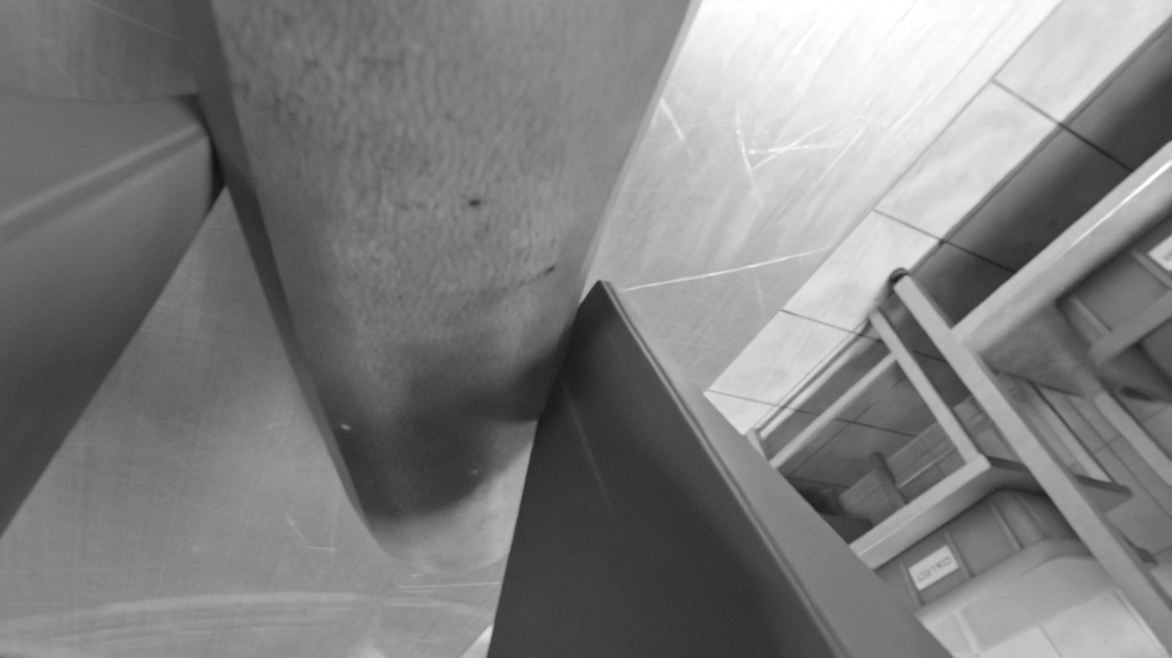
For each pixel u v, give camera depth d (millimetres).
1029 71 1181
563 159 56
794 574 57
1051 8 109
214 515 169
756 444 1821
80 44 88
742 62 106
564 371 103
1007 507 1303
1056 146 1319
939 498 1322
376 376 81
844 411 1887
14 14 84
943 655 60
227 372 134
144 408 137
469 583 222
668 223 127
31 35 86
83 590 183
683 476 71
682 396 79
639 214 124
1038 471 1138
